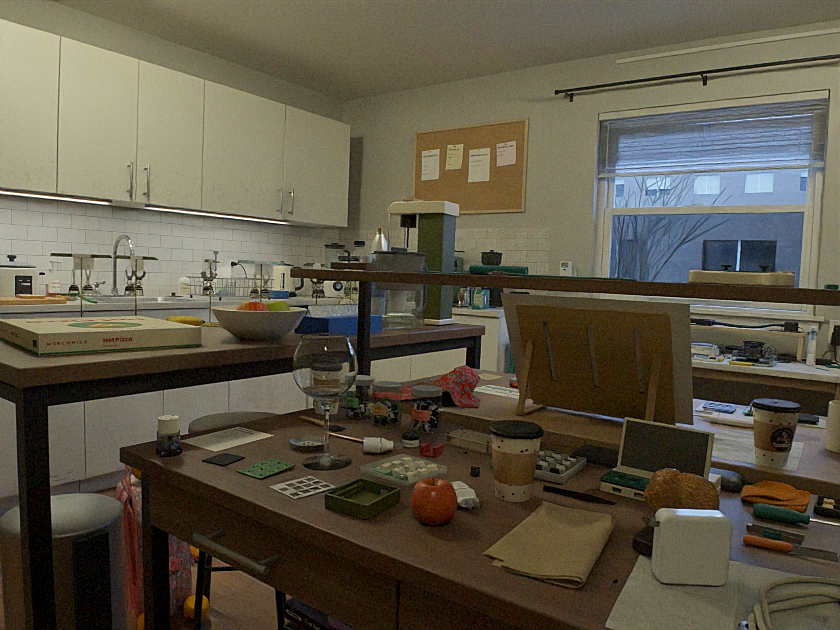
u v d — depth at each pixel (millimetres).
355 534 776
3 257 2914
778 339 3062
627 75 3458
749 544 773
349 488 900
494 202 3994
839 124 2858
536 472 1019
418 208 2107
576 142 3658
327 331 1621
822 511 880
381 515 842
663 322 1213
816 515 881
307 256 4585
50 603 1036
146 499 1096
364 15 3121
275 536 874
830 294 787
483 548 749
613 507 900
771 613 605
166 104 3211
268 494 902
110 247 3356
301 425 1315
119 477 2935
